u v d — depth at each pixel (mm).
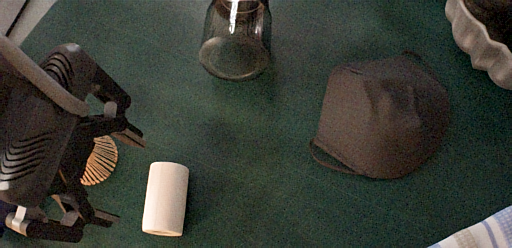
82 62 201
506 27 489
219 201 451
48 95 181
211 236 435
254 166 467
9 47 172
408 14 549
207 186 459
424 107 462
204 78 518
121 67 534
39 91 184
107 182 465
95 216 317
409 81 470
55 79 191
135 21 564
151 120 498
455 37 487
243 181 460
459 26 465
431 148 451
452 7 487
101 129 299
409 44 528
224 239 433
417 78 487
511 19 478
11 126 189
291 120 488
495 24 510
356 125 456
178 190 420
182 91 511
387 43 529
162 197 410
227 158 472
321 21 551
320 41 536
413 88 462
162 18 563
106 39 555
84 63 202
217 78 517
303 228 434
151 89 515
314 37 539
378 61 510
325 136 473
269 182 458
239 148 478
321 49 530
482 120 475
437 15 546
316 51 529
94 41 554
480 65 465
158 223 399
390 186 448
